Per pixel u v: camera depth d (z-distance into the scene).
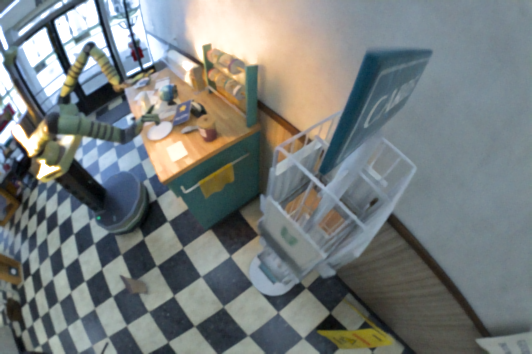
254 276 1.412
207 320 1.192
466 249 0.400
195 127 0.979
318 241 0.639
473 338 0.383
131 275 1.284
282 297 1.346
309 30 0.488
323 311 1.289
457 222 0.410
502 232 0.265
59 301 0.898
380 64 0.070
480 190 0.312
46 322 0.668
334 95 0.584
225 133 0.995
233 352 1.068
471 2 0.111
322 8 0.402
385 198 0.222
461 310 0.455
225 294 1.325
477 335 0.360
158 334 1.053
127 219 1.320
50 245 1.189
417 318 0.760
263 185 1.561
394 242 0.697
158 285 1.285
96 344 0.815
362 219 0.351
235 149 1.059
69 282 1.061
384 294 0.950
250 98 0.874
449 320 0.533
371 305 1.169
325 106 0.644
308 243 0.257
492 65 0.160
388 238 0.719
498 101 0.187
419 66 0.131
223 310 1.252
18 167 1.423
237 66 0.818
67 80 0.629
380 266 0.858
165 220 1.606
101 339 0.866
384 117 0.160
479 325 0.347
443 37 0.223
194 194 1.078
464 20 0.155
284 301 1.329
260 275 1.414
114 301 1.116
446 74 0.271
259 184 1.623
